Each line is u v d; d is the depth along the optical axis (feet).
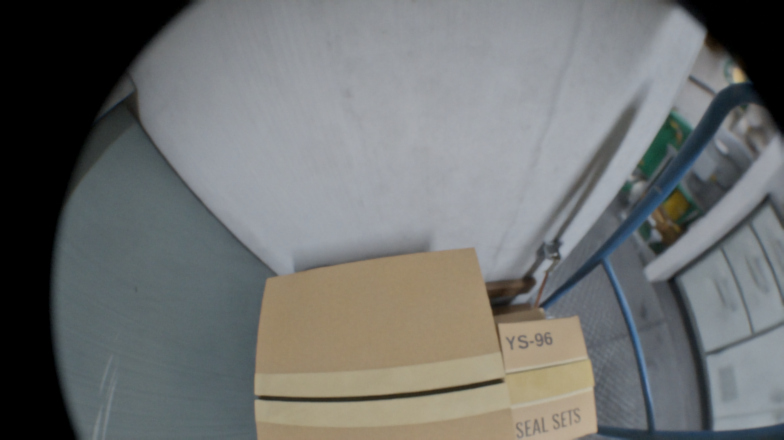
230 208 0.772
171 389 0.420
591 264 1.162
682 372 2.230
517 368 1.056
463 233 1.341
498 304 2.708
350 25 0.281
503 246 1.526
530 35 0.331
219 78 0.251
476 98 0.581
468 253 0.802
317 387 0.612
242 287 0.996
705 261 1.876
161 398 0.357
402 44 0.376
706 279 1.898
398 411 0.591
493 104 0.603
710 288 1.825
